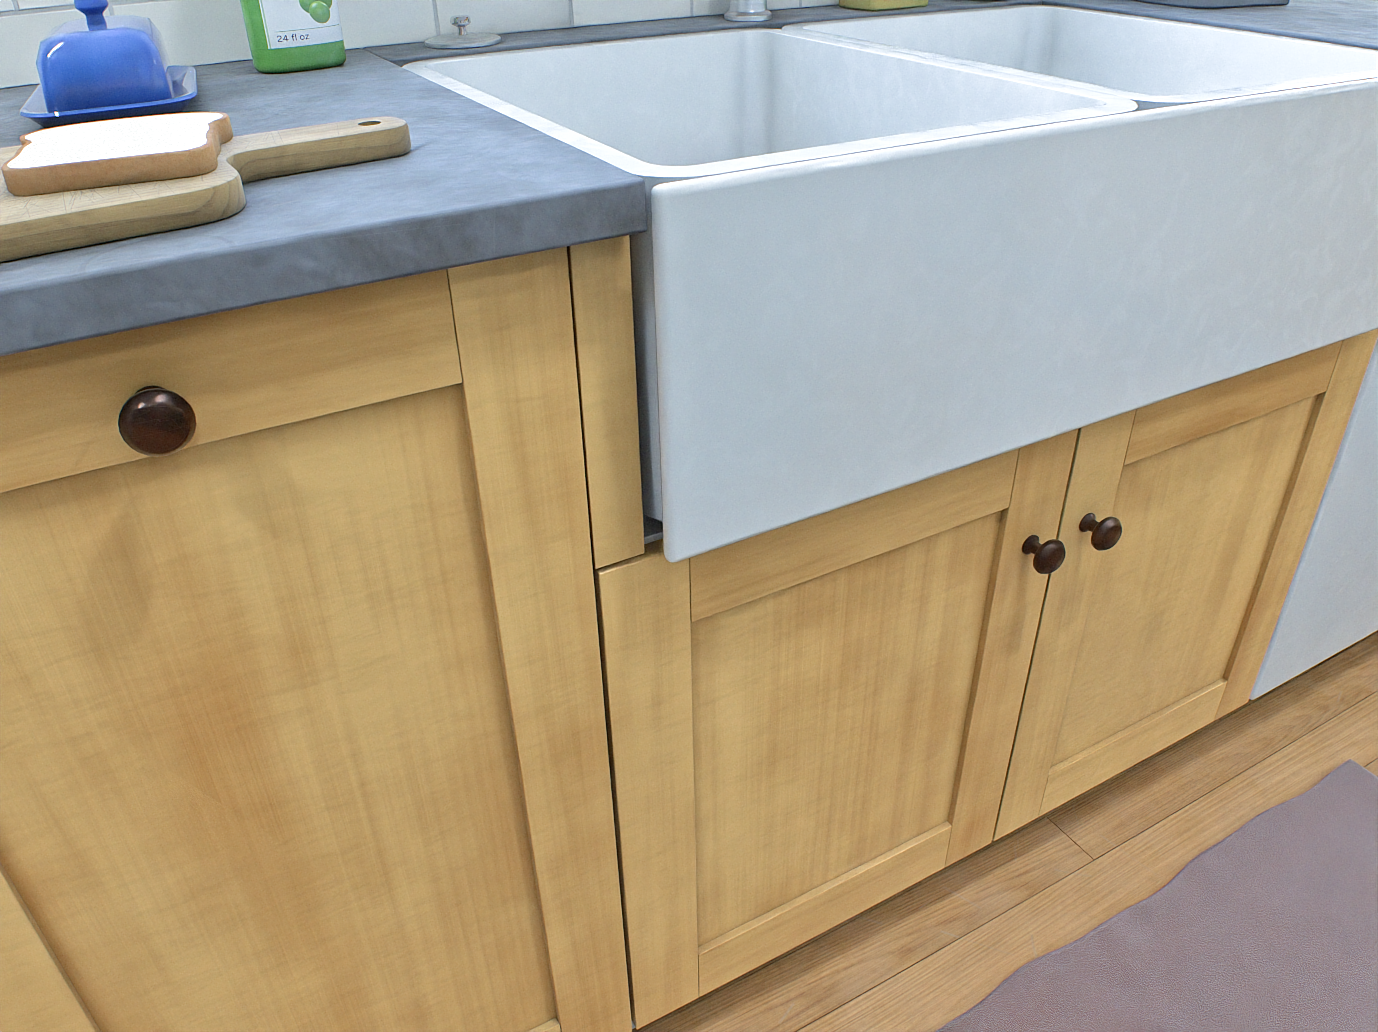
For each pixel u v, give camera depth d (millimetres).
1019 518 907
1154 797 1364
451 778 731
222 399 522
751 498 695
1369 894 1216
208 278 470
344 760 677
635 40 1044
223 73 911
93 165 493
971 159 651
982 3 1259
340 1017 791
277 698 630
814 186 603
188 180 506
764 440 676
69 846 605
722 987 1146
